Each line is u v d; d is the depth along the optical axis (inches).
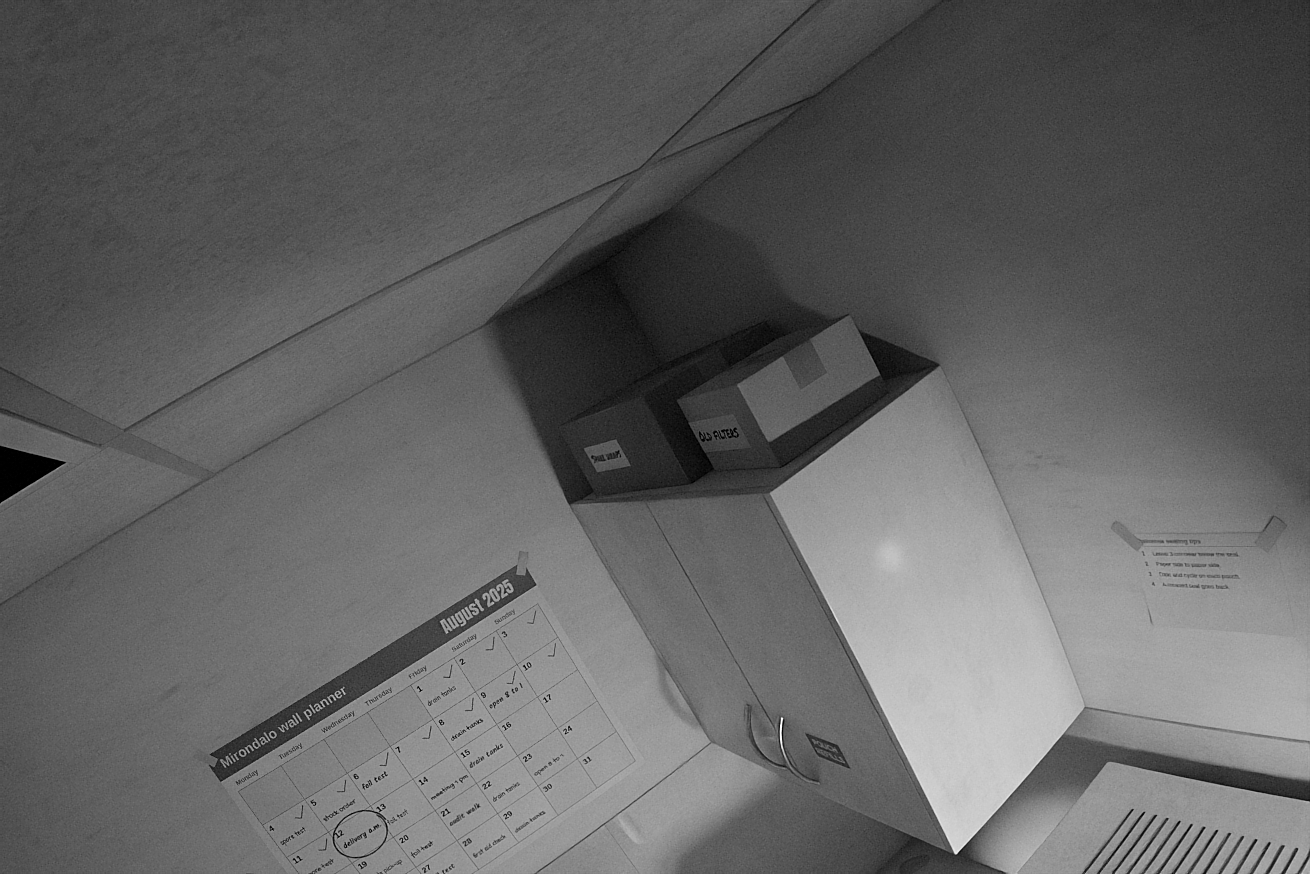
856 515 38.89
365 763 55.82
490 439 62.48
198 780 51.03
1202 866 30.55
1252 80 21.70
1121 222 29.14
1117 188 28.54
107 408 21.99
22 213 9.71
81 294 13.63
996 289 36.50
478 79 15.60
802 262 47.43
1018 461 40.63
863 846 71.07
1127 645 39.39
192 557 53.04
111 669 49.72
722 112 31.87
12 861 44.38
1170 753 39.27
